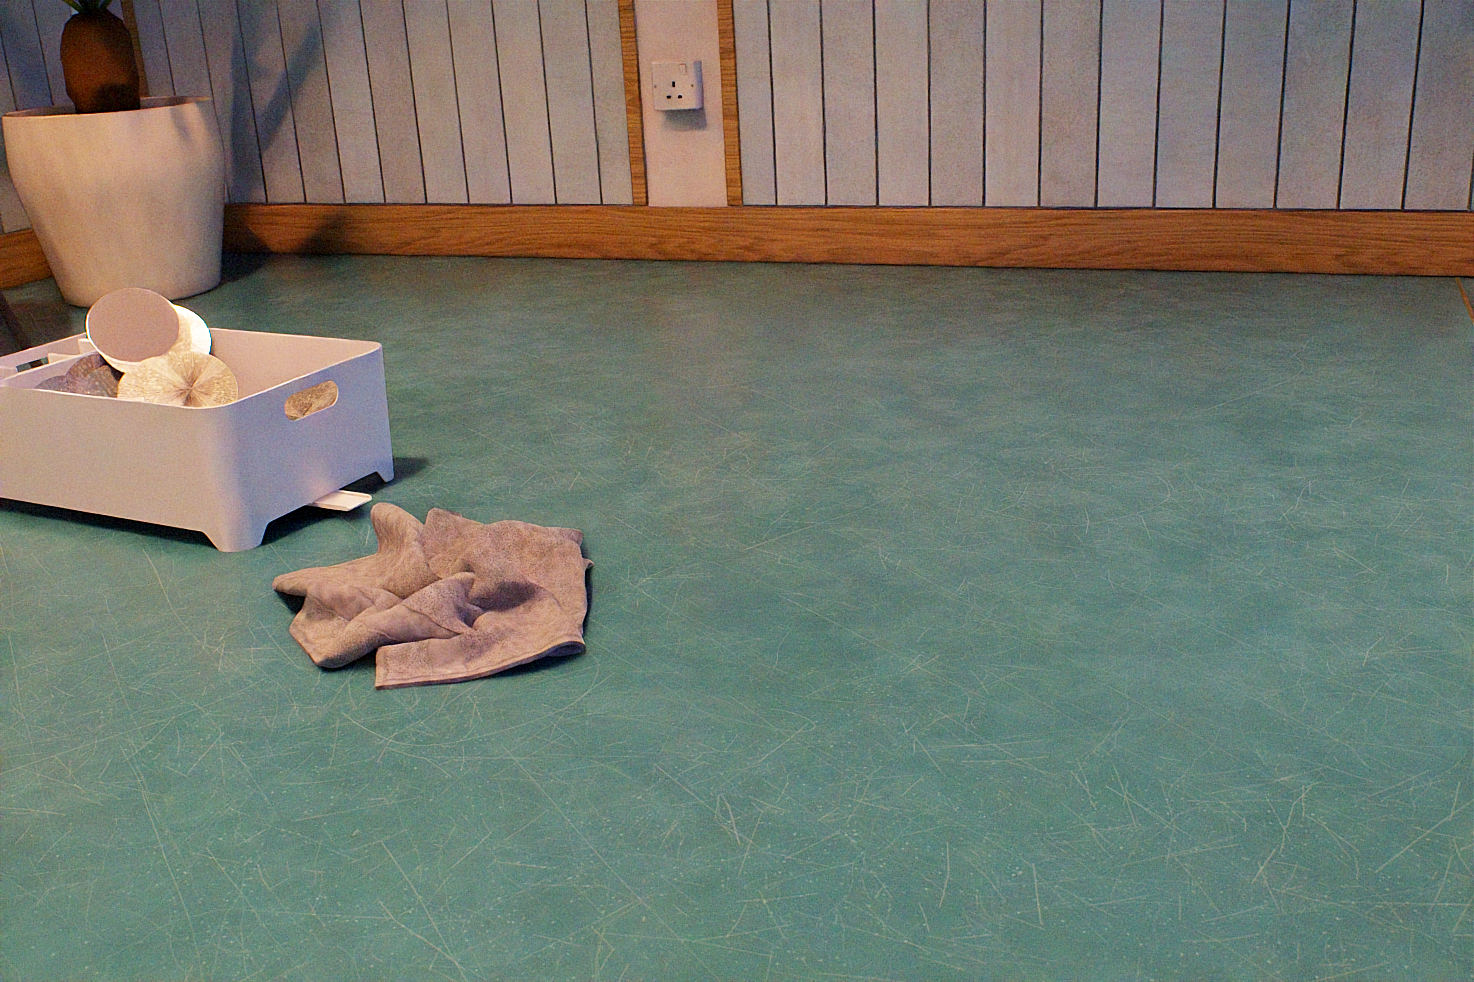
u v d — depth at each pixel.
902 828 0.920
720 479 1.564
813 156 2.591
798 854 0.900
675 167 2.698
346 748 1.055
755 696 1.097
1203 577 1.257
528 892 0.877
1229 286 2.299
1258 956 0.786
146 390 1.646
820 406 1.800
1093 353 1.965
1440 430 1.589
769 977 0.792
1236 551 1.306
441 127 2.836
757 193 2.651
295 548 1.438
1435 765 0.955
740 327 2.213
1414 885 0.837
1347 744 0.986
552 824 0.946
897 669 1.126
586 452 1.677
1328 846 0.877
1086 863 0.875
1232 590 1.229
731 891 0.867
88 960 0.837
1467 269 2.269
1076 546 1.337
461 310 2.434
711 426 1.746
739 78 2.591
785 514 1.455
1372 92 2.240
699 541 1.399
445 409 1.877
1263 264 2.374
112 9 3.026
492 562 1.221
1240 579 1.249
